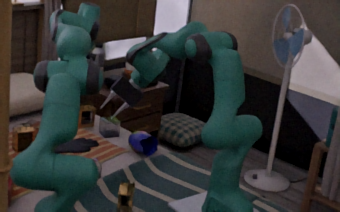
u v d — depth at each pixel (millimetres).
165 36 2400
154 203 2371
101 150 2774
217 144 2141
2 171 956
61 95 1790
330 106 3887
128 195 2219
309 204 3503
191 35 2207
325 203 3415
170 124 4302
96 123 3070
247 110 4349
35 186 1742
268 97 4200
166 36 2398
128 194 2220
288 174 4050
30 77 3231
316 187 3577
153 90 3662
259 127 2241
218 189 2255
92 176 1752
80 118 2966
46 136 1757
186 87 4712
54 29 2083
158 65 2544
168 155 2771
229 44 2251
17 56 3412
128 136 2961
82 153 2722
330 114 3899
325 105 3913
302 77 3985
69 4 3601
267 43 4122
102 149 2785
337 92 3830
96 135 2923
